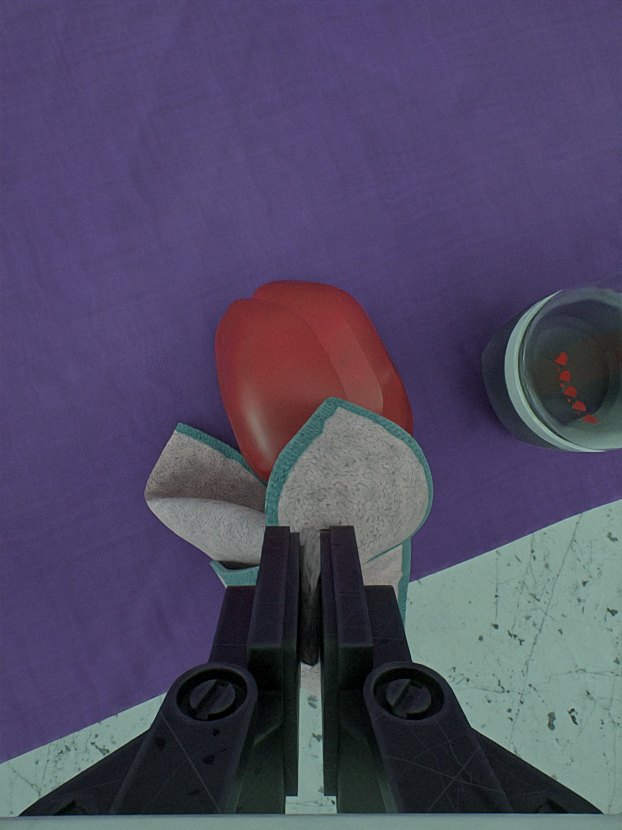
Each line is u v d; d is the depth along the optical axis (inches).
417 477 6.18
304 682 5.95
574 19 11.53
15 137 10.38
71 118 10.49
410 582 10.57
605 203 11.33
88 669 9.97
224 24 10.85
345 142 10.93
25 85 10.45
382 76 11.09
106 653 10.01
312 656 4.30
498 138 11.21
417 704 2.91
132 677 10.03
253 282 10.60
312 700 10.34
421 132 11.08
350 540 4.33
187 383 10.40
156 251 10.46
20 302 10.20
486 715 10.61
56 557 10.03
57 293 10.26
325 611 3.55
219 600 10.24
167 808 2.35
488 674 10.66
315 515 4.83
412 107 11.10
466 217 11.04
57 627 9.96
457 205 11.06
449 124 11.15
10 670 9.85
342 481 5.24
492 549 10.75
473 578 10.74
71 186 10.42
